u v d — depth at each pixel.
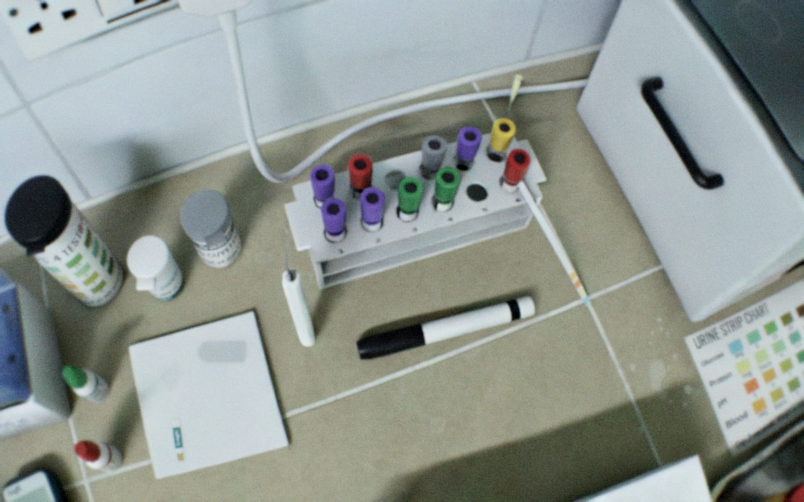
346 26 0.453
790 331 0.488
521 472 0.441
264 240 0.499
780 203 0.337
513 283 0.495
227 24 0.343
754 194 0.358
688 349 0.480
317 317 0.478
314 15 0.430
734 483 0.433
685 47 0.373
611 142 0.506
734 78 0.346
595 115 0.515
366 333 0.475
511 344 0.476
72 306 0.471
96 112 0.422
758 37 0.358
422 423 0.452
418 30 0.487
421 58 0.521
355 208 0.454
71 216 0.380
